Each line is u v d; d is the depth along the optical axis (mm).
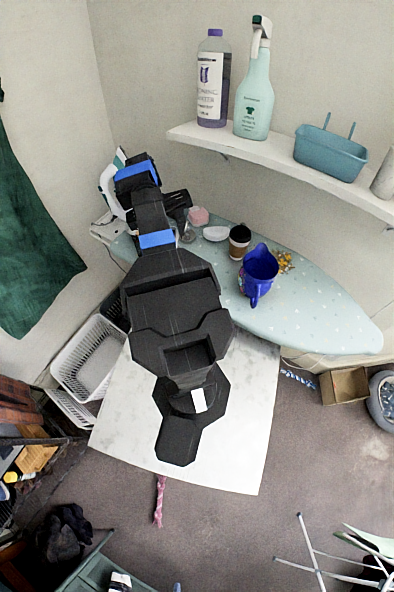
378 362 1236
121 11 372
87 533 738
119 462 1044
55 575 585
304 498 913
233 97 488
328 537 752
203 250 732
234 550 770
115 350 1409
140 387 579
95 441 494
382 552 334
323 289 653
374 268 612
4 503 636
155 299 214
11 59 335
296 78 371
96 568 523
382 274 605
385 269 587
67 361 1207
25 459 632
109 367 1346
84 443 1087
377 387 1126
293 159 413
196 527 854
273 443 1106
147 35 423
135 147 816
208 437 511
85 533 735
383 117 323
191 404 485
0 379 635
